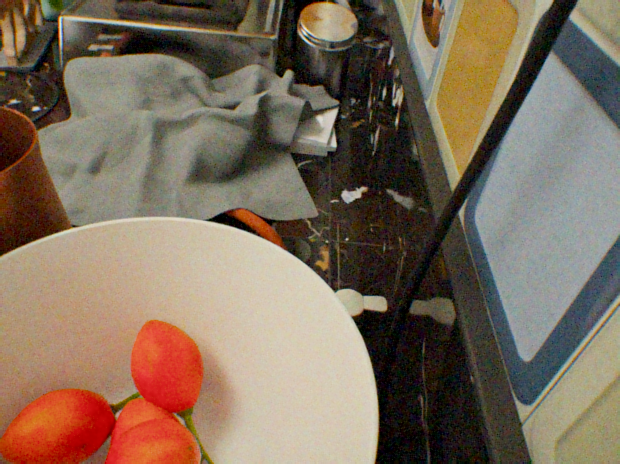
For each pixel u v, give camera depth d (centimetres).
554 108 23.1
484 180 30.5
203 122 57.5
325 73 73.3
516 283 25.3
